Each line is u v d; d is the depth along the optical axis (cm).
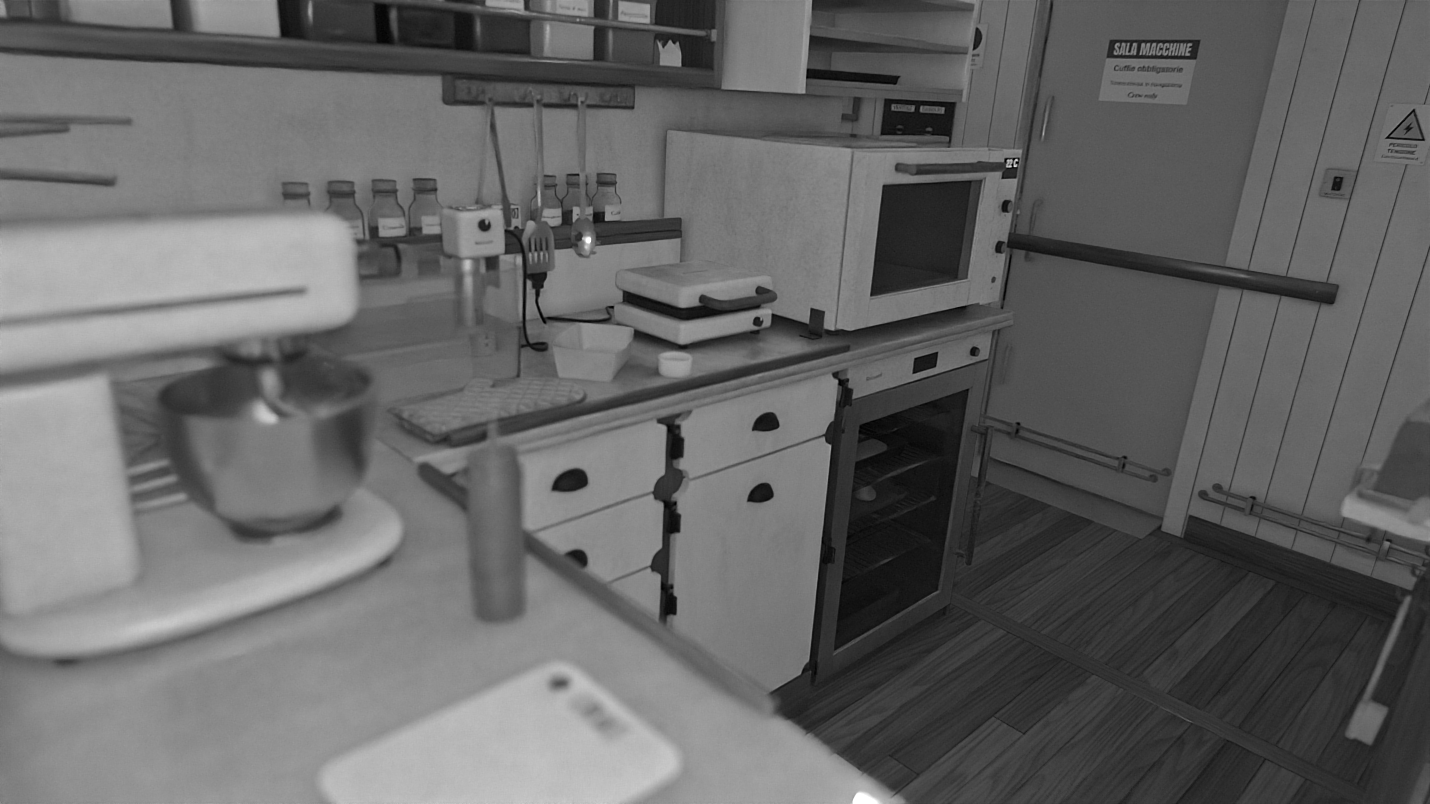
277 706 74.7
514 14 161.1
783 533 192.8
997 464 373.4
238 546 91.9
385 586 92.9
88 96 141.9
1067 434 351.5
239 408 100.9
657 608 171.4
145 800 64.5
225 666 79.3
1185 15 293.8
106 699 74.4
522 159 197.3
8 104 135.5
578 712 73.2
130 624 79.4
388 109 174.4
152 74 146.8
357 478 94.4
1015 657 245.7
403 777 65.5
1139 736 217.3
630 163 217.5
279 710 74.2
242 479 85.8
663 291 179.9
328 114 167.1
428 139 181.5
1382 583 277.4
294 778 67.3
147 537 92.7
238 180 159.8
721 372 162.3
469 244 154.7
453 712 72.4
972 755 208.0
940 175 198.3
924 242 227.9
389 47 147.8
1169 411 321.6
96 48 121.2
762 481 182.8
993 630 257.7
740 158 204.0
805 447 189.7
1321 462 284.2
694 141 213.8
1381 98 255.9
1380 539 276.6
